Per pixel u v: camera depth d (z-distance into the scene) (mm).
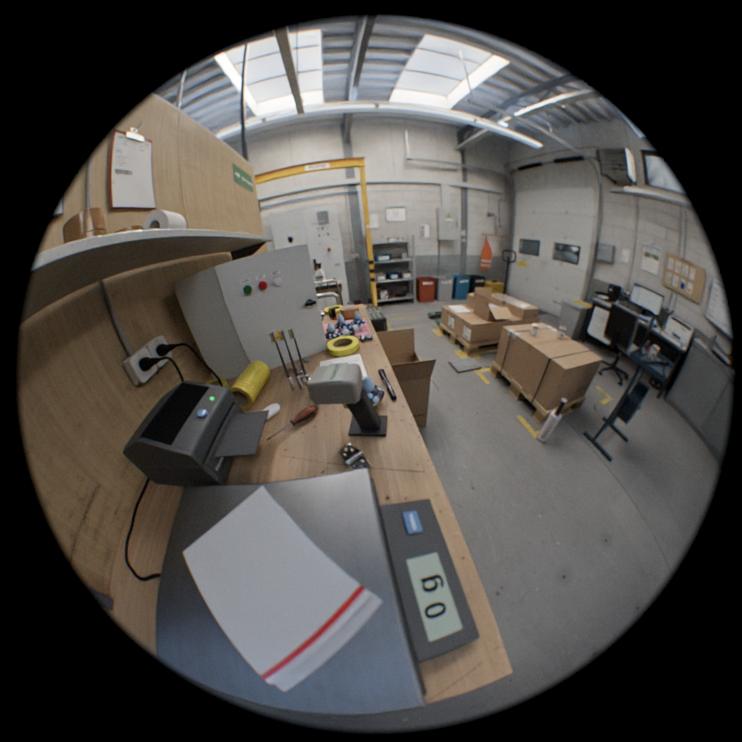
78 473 141
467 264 4436
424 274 4452
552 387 1258
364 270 4204
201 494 257
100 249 120
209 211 721
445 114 1547
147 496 289
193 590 129
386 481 351
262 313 621
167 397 356
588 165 1393
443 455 1338
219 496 259
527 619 432
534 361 1416
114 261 198
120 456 283
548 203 2622
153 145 217
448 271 4482
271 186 2893
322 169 2426
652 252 1101
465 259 4356
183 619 87
